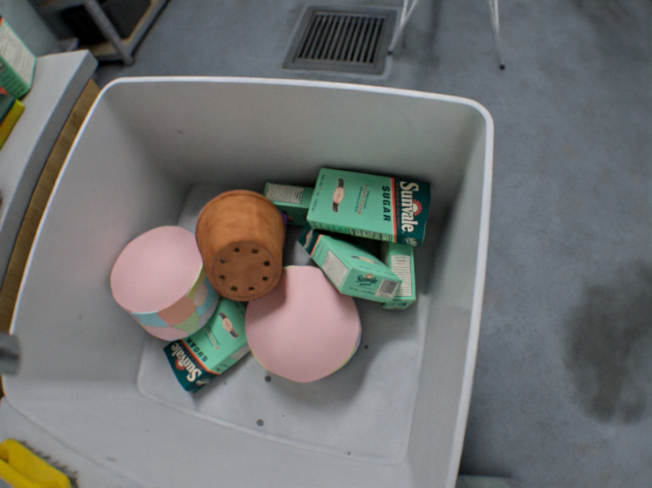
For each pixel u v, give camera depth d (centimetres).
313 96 47.4
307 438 58.3
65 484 25.6
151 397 60.2
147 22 168.2
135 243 58.4
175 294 52.3
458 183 57.0
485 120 43.4
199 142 61.3
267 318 55.1
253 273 50.1
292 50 161.9
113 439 36.1
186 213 73.9
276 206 64.6
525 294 120.8
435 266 68.4
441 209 67.4
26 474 25.3
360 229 57.5
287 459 49.8
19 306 36.0
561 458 100.4
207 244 48.9
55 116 43.2
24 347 36.3
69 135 46.9
